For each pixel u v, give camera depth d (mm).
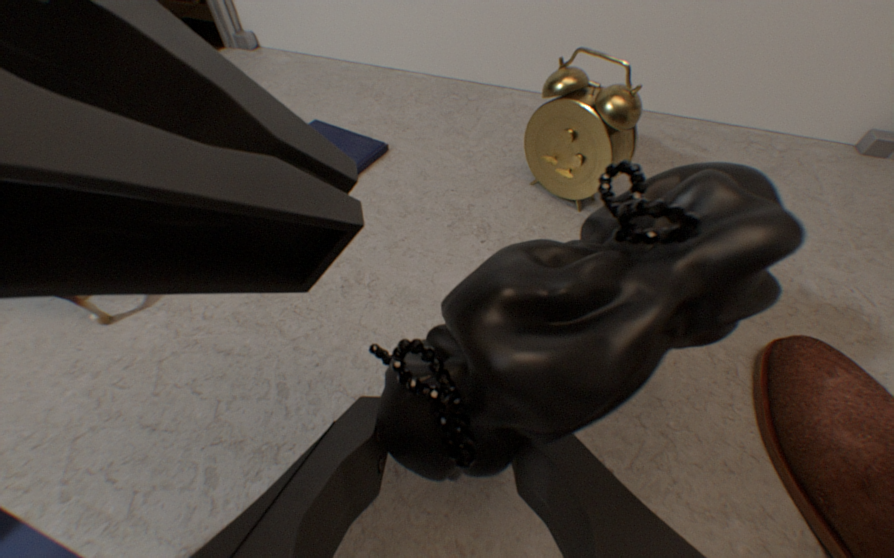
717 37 505
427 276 375
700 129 560
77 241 62
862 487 217
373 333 332
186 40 78
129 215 65
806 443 247
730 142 537
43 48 68
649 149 524
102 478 258
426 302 354
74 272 59
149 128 57
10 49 67
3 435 276
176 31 78
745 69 519
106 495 251
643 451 271
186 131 82
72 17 66
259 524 92
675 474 261
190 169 57
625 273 91
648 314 83
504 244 404
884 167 499
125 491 253
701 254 88
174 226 71
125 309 348
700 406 292
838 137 537
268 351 321
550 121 397
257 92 85
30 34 66
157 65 73
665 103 583
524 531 240
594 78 593
